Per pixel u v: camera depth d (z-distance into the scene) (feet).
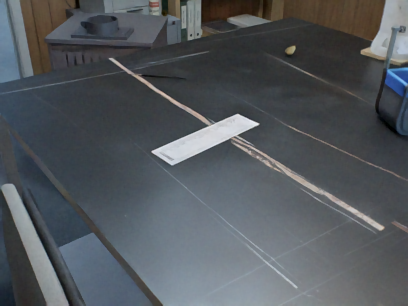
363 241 2.504
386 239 2.520
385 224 2.628
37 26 9.071
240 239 2.508
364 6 9.655
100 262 5.363
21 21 8.807
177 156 3.235
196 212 2.704
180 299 2.150
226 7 11.641
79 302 2.256
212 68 4.715
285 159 3.219
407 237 2.536
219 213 2.699
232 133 3.531
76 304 2.249
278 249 2.444
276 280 2.257
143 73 4.578
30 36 9.075
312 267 2.334
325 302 2.143
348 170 3.107
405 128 3.495
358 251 2.437
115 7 8.216
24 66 9.226
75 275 5.186
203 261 2.363
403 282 2.254
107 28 6.064
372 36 9.710
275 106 3.955
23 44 9.017
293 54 5.109
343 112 3.868
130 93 4.158
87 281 5.111
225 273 2.293
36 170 8.328
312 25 6.106
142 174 3.040
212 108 3.909
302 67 4.766
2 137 4.425
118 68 4.688
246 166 3.137
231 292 2.189
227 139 3.454
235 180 2.992
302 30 5.905
